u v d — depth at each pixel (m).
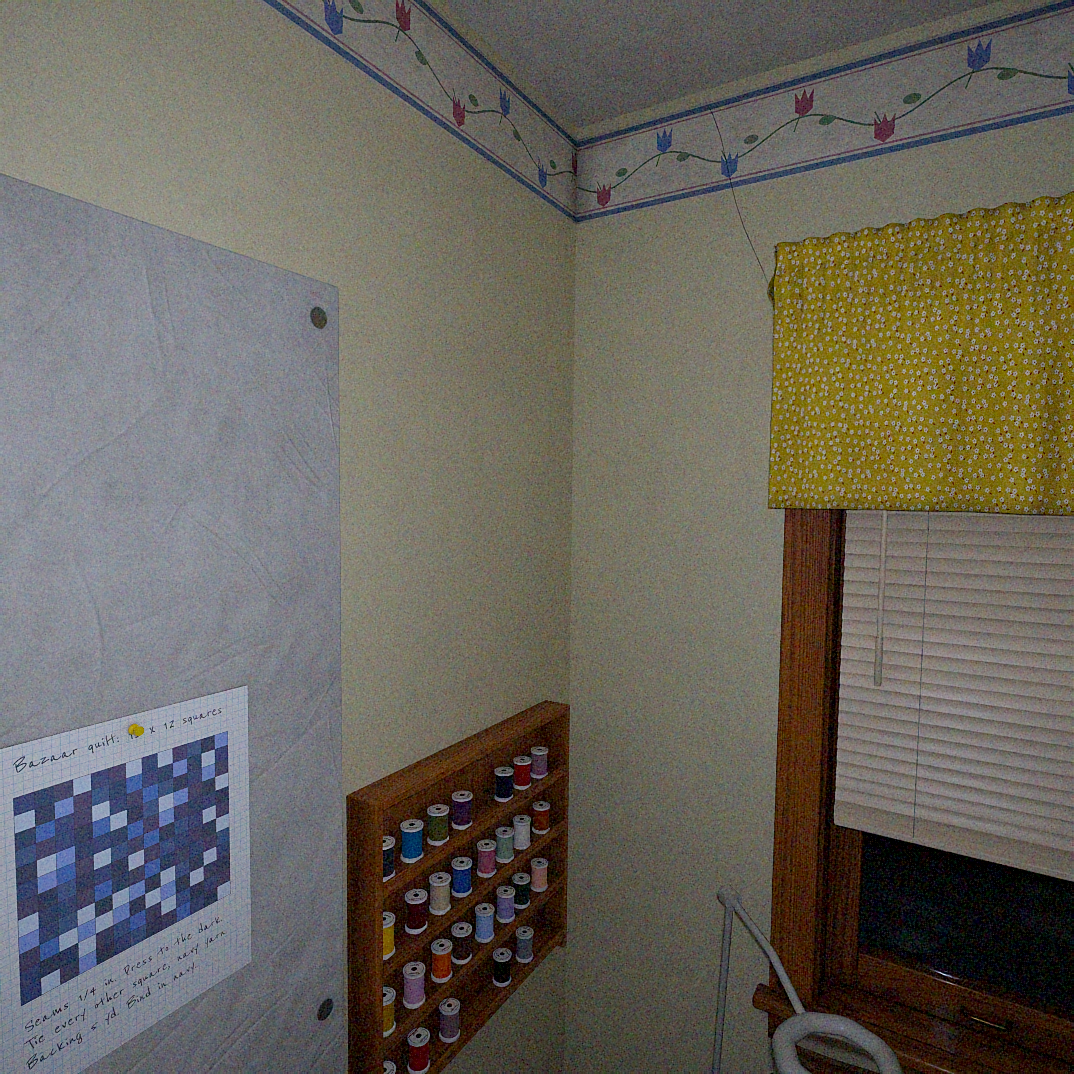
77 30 0.559
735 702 1.152
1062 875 0.922
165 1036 0.615
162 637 0.597
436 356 0.950
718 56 1.042
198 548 0.622
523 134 1.106
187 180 0.642
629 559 1.240
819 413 0.978
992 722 0.965
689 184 1.149
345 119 0.797
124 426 0.563
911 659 1.011
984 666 0.965
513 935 1.170
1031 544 0.927
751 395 1.114
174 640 0.607
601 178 1.232
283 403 0.692
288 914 0.725
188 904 0.628
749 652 1.136
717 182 1.125
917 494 0.917
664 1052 1.251
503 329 1.083
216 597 0.639
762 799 1.136
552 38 1.005
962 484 0.907
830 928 1.136
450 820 1.008
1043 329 0.844
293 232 0.743
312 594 0.734
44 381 0.513
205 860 0.640
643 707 1.240
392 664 0.902
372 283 0.844
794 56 1.040
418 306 0.915
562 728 1.211
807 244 0.980
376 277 0.849
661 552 1.207
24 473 0.505
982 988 1.051
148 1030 0.602
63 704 0.533
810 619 1.068
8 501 0.497
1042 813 0.935
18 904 0.512
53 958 0.534
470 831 0.977
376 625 0.875
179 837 0.618
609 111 1.195
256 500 0.671
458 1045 0.976
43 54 0.540
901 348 0.928
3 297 0.489
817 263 0.977
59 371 0.521
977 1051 1.010
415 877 0.947
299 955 0.740
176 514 0.603
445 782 0.995
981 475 0.898
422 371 0.927
